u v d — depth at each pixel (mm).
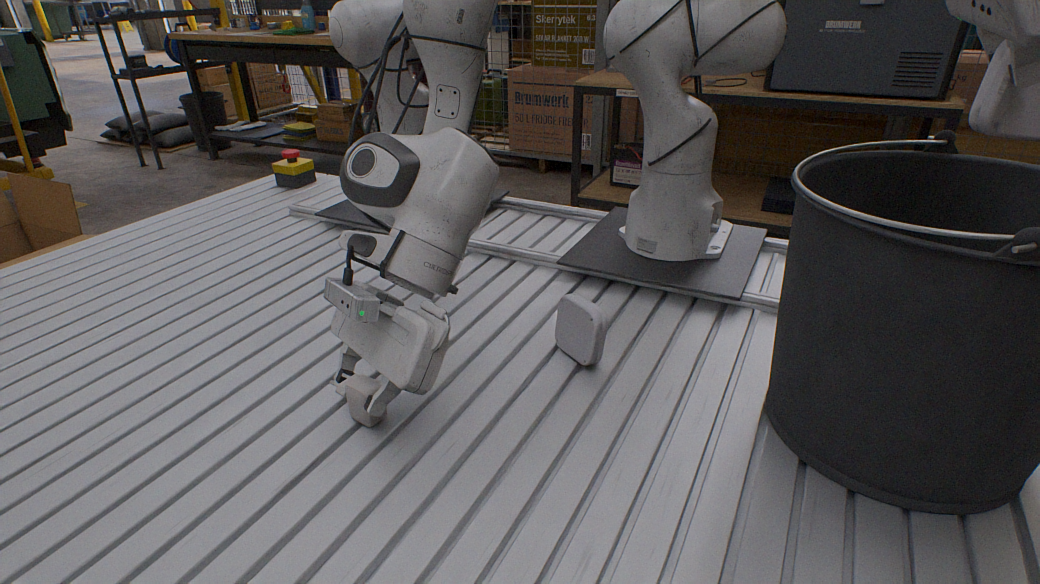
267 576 506
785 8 2393
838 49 2374
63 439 662
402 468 615
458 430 663
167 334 853
